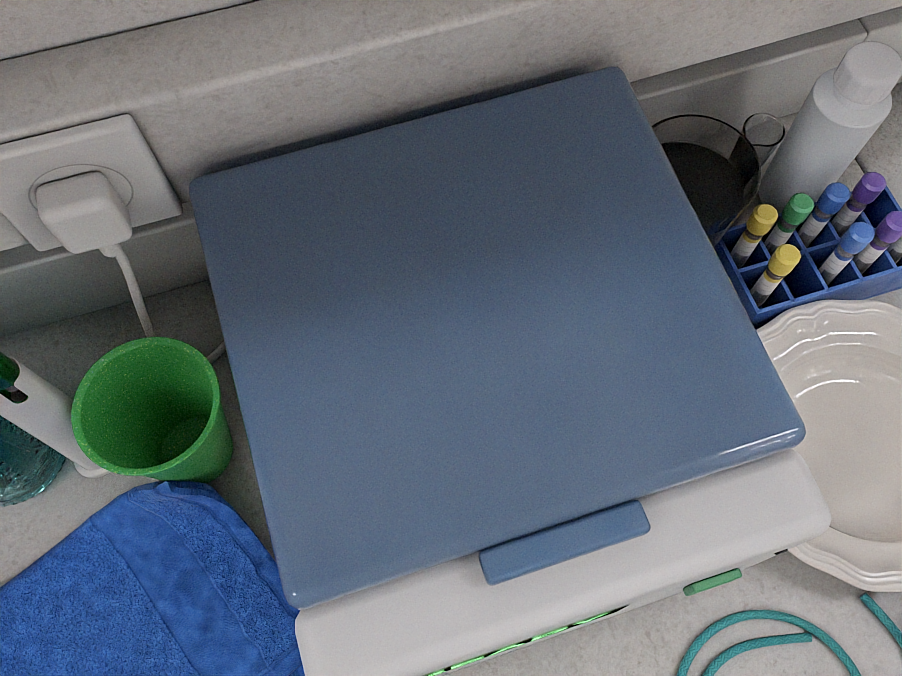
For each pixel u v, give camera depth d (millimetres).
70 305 606
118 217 437
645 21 479
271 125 458
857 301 581
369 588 388
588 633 534
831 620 536
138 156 434
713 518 397
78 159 423
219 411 501
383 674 373
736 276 583
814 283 588
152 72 421
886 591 507
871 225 597
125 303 627
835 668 525
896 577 509
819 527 398
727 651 524
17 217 447
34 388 458
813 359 583
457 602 383
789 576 547
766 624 535
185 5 432
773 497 401
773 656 528
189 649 516
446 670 439
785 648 530
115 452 507
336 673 372
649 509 399
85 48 427
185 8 434
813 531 398
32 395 459
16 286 566
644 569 388
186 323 620
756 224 552
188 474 518
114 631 521
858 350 582
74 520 564
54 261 555
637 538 394
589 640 532
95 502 569
